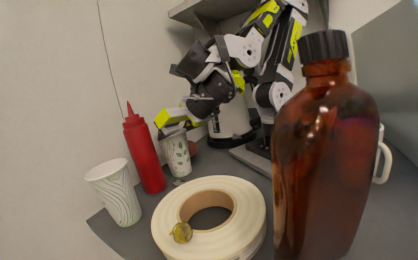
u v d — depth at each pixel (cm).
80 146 29.2
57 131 25.3
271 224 19.7
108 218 27.8
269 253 15.6
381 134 16.4
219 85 26.8
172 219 20.1
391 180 17.3
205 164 43.6
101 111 33.8
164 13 52.8
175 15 48.0
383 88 39.3
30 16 19.0
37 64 21.7
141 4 43.4
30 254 17.2
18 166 18.8
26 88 20.3
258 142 41.7
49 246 20.5
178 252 15.0
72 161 27.4
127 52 39.9
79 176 28.3
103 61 34.0
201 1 42.2
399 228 10.7
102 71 33.9
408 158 19.2
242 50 27.0
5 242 14.3
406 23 27.6
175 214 20.9
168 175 41.9
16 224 16.7
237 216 18.3
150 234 22.6
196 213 25.8
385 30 32.8
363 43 38.6
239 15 56.8
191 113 32.1
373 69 39.5
